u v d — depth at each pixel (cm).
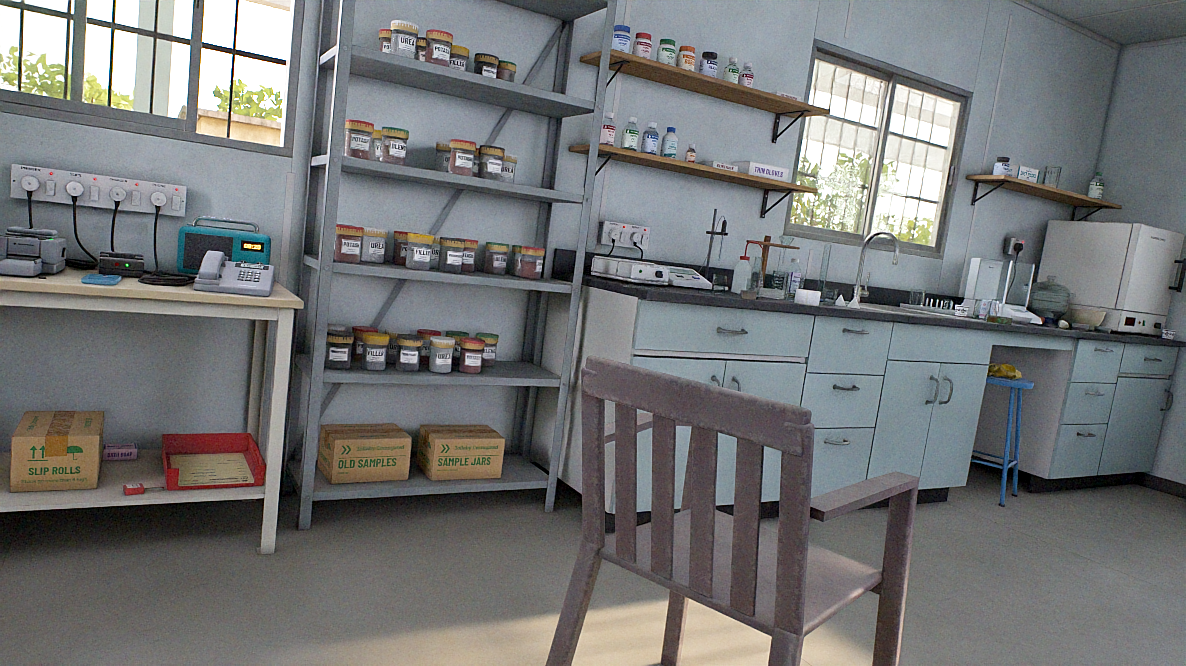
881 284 402.5
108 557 206.9
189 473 225.5
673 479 128.6
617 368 131.0
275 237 254.5
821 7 351.7
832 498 119.7
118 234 232.7
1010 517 352.2
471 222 286.9
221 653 170.0
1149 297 427.3
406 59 232.5
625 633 201.4
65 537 215.3
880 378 315.5
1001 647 220.8
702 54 308.6
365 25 257.2
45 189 218.1
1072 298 438.3
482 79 245.0
